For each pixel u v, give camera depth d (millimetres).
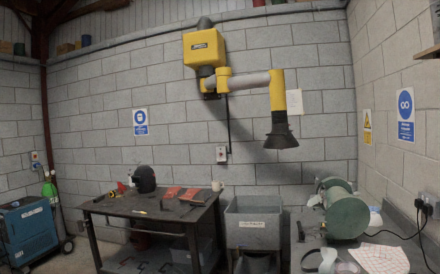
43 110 2901
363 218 988
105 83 2662
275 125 1621
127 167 2677
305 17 2056
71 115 2856
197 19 2314
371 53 1513
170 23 2392
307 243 1141
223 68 1769
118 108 2639
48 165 2952
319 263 953
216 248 2306
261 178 2300
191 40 2044
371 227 1196
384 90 1367
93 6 2796
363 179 1889
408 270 772
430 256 828
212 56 2010
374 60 1476
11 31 2576
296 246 1124
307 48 2083
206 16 2289
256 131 2272
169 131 2496
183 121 2446
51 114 2959
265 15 2137
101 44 2639
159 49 2447
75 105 2819
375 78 1499
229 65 2279
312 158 2163
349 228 1006
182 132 2459
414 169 1040
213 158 2401
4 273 2027
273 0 2161
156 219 1624
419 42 908
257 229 1778
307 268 930
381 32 1297
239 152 2331
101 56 2650
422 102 942
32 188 2699
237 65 2260
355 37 1814
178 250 2032
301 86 2132
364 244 1039
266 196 2193
